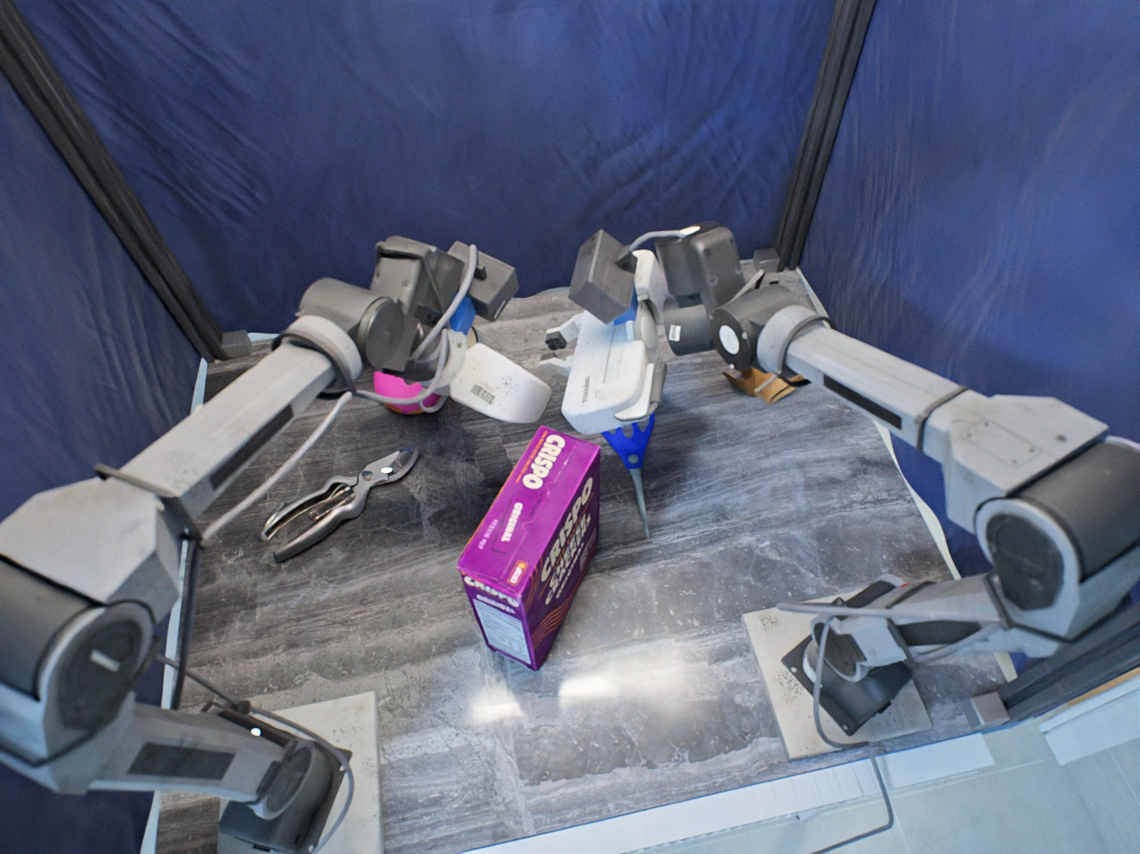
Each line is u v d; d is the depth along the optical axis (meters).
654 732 0.743
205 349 0.997
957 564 0.832
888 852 1.426
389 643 0.797
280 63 0.755
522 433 0.947
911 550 0.849
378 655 0.790
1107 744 1.363
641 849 0.723
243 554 0.858
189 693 0.771
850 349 0.524
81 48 0.709
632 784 0.717
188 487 0.413
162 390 0.900
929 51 0.728
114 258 0.834
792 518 0.874
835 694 0.731
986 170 0.677
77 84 0.731
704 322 0.653
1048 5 0.573
